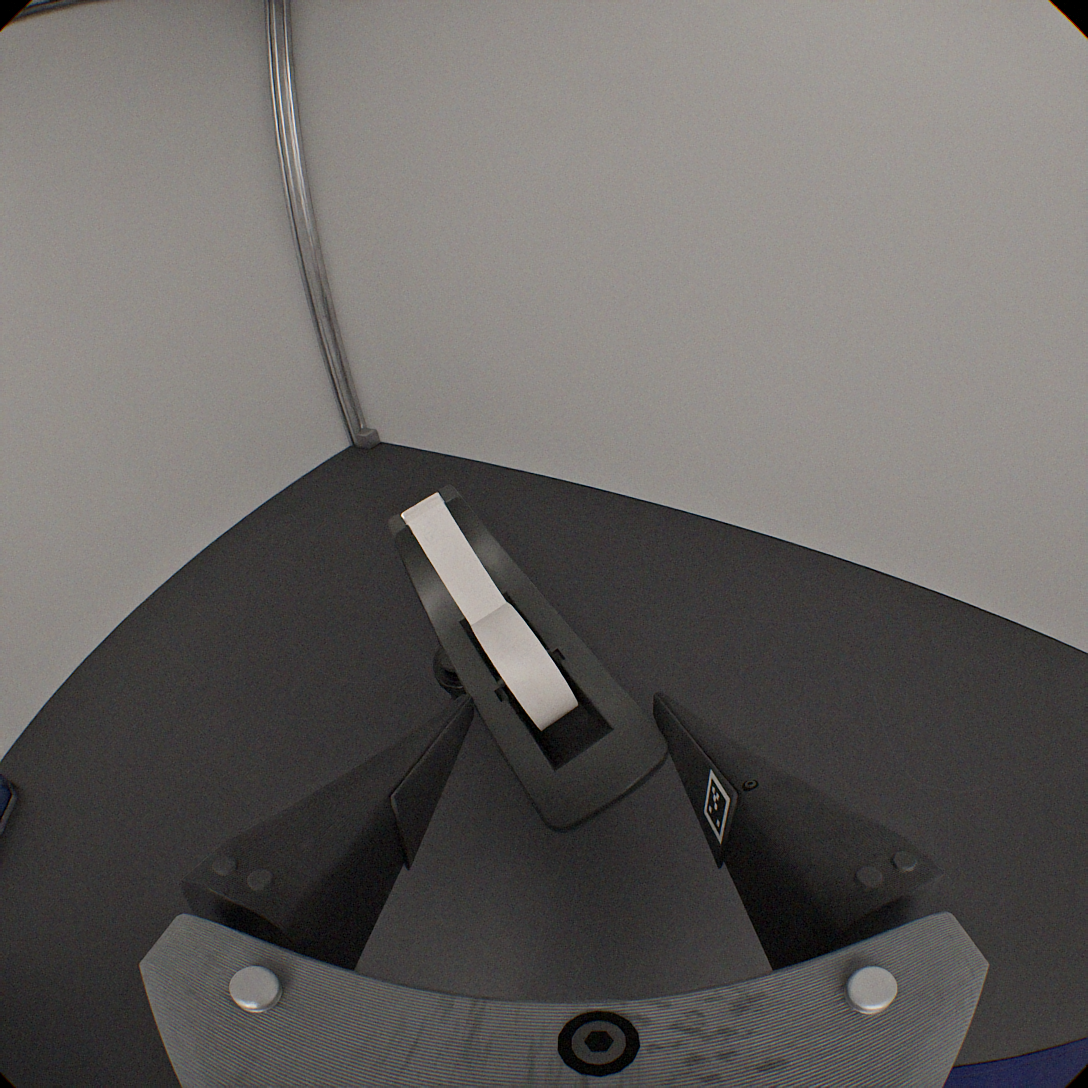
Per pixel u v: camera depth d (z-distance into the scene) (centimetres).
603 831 20.8
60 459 24.6
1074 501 15.6
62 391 22.5
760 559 37.2
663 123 19.7
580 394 41.5
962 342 17.9
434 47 19.2
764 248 23.3
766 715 25.1
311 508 51.2
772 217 21.3
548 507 46.3
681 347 32.8
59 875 11.1
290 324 47.7
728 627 31.5
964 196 10.8
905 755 20.0
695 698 27.1
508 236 33.0
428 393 52.7
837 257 20.5
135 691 28.2
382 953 14.9
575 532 42.5
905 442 25.8
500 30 16.7
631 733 13.2
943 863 13.1
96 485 29.9
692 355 32.7
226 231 32.5
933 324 18.8
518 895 18.1
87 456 27.9
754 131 17.0
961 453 22.6
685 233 25.8
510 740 14.2
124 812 18.4
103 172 13.9
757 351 29.3
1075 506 15.7
